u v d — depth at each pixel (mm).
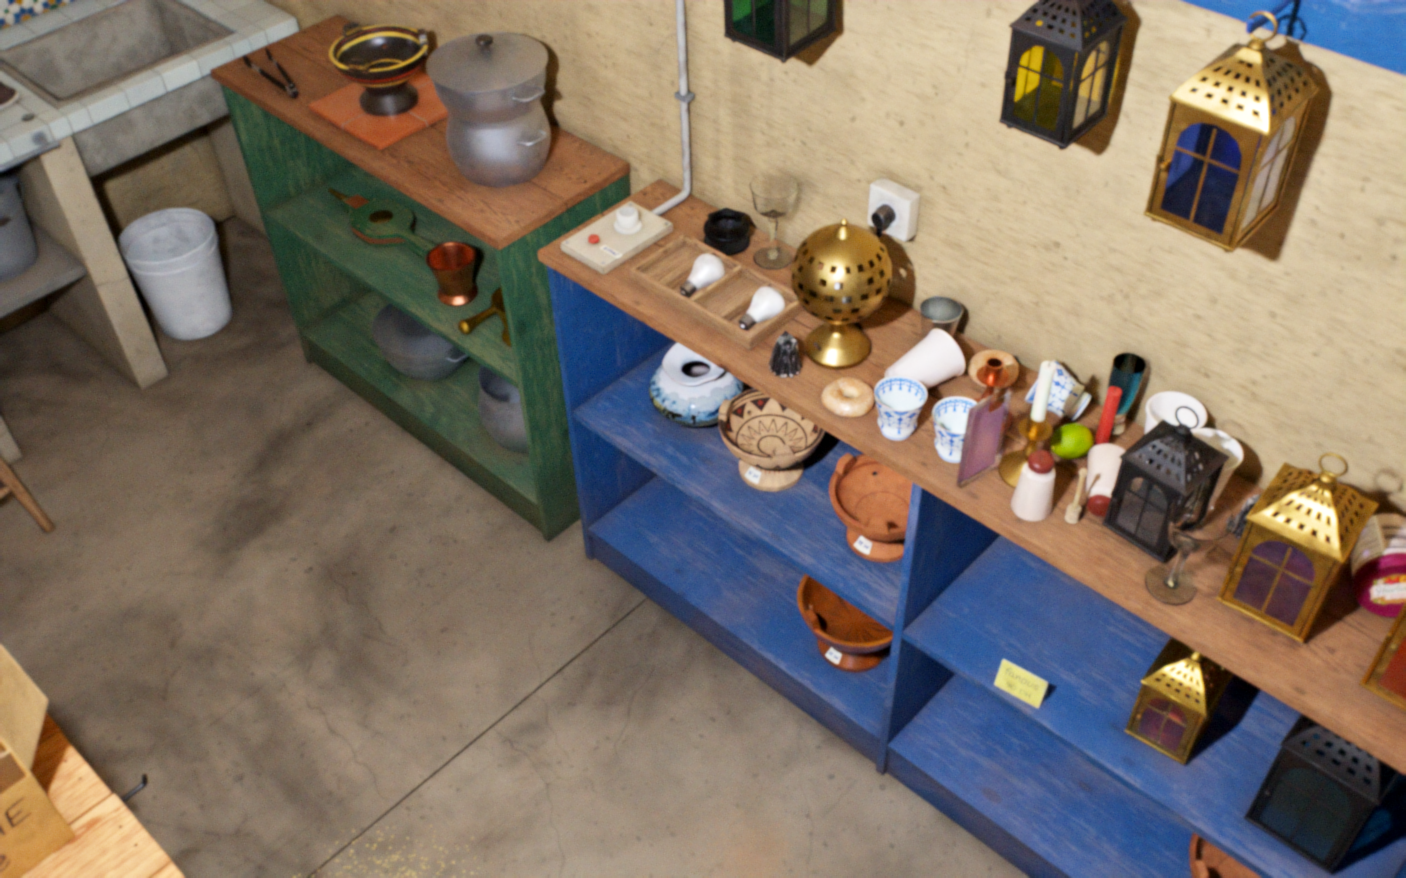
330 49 2856
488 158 2648
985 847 2636
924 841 2649
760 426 2696
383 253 3236
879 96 2198
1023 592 2465
